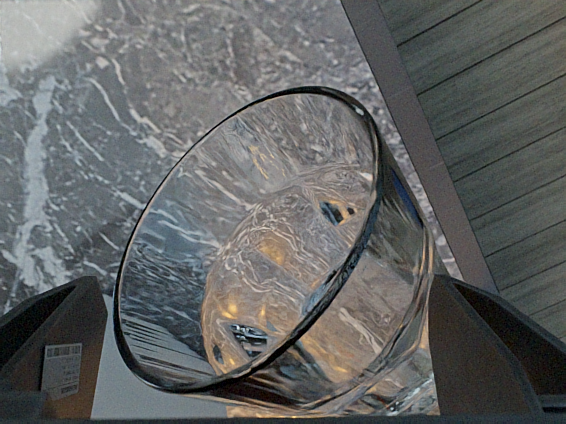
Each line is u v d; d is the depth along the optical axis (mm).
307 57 458
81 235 518
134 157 488
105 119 472
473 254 551
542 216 1514
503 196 1482
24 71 452
